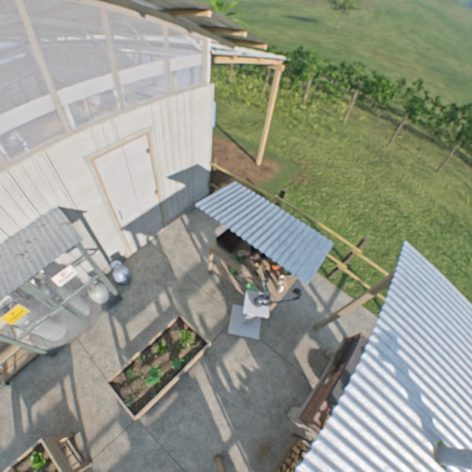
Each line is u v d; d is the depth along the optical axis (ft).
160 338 8.743
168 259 13.656
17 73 24.177
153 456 7.929
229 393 9.493
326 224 15.473
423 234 15.316
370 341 4.158
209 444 8.255
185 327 9.093
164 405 9.171
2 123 5.136
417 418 3.351
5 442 7.619
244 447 8.161
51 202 7.802
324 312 11.688
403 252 5.481
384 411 3.438
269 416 8.870
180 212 15.108
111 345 10.669
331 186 18.095
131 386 7.689
